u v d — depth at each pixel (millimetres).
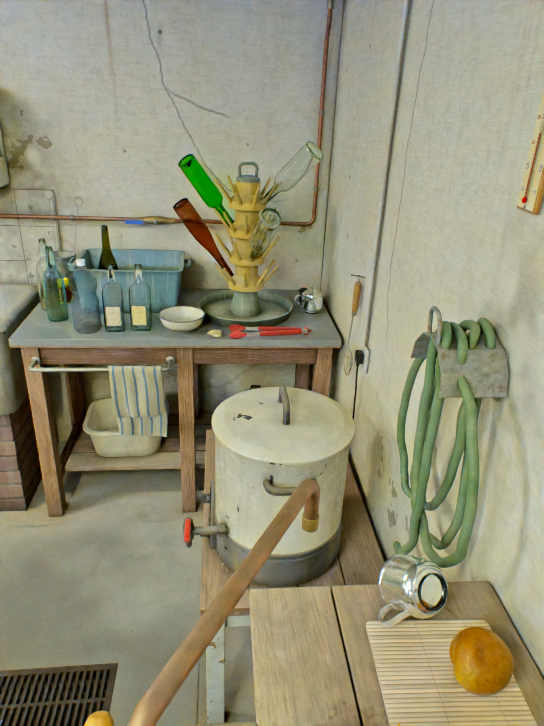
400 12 1520
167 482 2655
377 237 1678
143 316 2096
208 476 1896
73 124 2296
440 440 1243
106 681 1824
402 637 892
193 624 1958
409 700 802
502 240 973
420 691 814
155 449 2526
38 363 2057
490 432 1014
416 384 1392
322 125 2341
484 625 920
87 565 2178
